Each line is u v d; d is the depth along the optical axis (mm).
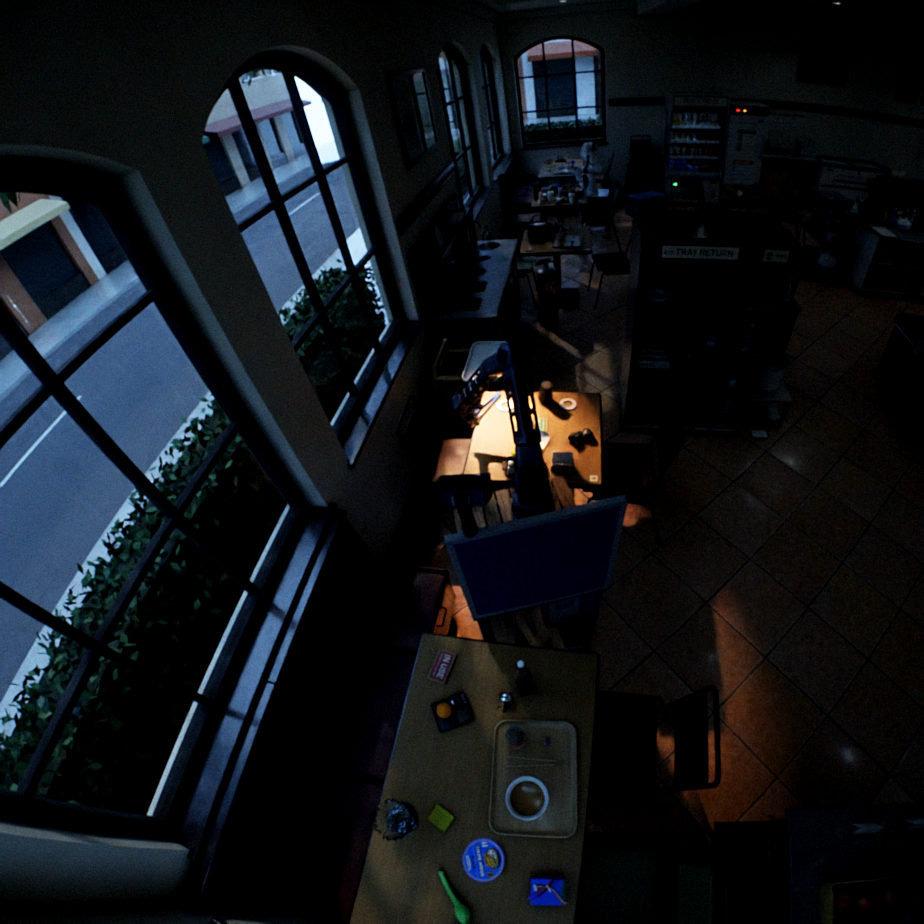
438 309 3169
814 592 2270
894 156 5289
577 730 1483
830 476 2760
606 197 5520
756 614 2275
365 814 1609
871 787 1546
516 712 1566
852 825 964
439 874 1220
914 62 4105
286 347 1716
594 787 1537
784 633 2166
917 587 2106
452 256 3794
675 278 2804
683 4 3585
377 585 2354
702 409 3276
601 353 4101
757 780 1732
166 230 1101
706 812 1699
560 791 1352
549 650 1704
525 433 1793
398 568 2417
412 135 2756
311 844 1544
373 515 2595
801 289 4420
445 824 1327
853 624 2089
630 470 2543
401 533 2982
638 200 6100
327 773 1748
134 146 930
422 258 3070
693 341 2804
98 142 829
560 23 5358
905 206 3673
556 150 6946
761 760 1788
